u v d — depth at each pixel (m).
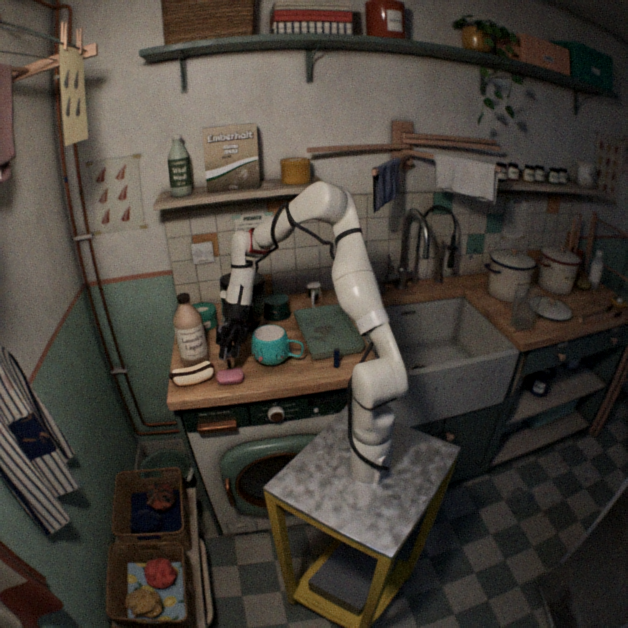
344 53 1.359
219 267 1.671
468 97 1.522
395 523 0.817
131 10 1.100
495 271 1.625
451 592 1.332
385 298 1.735
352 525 0.821
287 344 1.323
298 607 1.335
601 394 1.852
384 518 0.832
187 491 1.581
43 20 0.929
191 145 1.425
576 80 1.311
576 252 1.944
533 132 1.647
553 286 1.722
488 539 1.546
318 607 1.221
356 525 0.821
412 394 1.385
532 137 1.659
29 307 1.053
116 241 1.531
